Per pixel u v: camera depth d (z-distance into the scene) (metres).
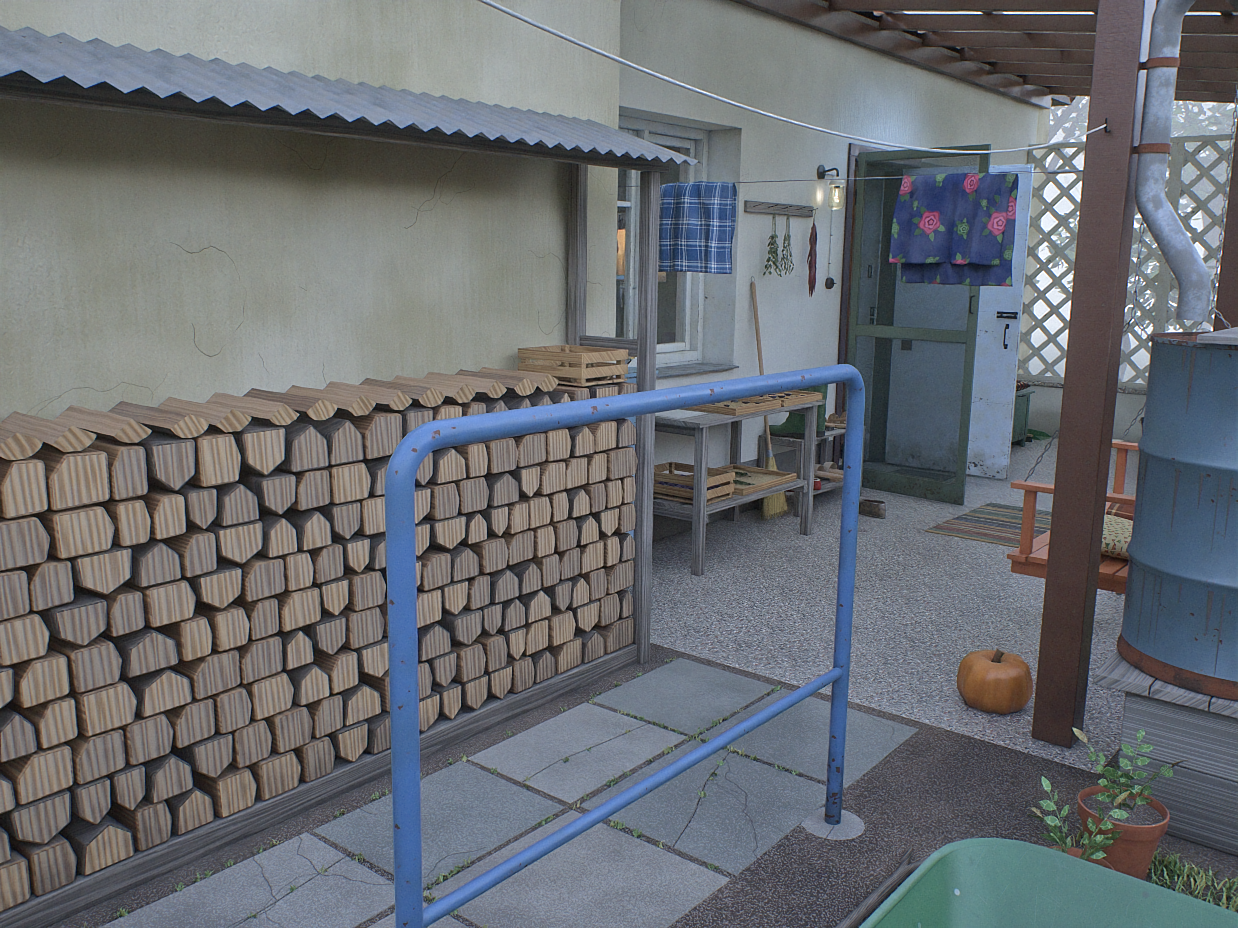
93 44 2.482
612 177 4.017
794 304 6.393
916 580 4.968
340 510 2.806
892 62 6.959
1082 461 3.128
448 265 3.453
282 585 2.699
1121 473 4.577
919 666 3.913
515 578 3.350
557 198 3.803
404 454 1.523
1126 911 1.525
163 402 2.712
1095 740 3.328
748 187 5.856
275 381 3.017
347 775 2.923
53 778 2.312
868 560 5.287
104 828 2.414
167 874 2.536
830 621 4.385
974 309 6.249
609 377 3.625
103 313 2.623
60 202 2.513
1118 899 1.540
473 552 3.209
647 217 3.608
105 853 2.422
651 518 3.821
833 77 6.406
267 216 2.933
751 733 3.331
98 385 2.636
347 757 2.925
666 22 5.135
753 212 5.926
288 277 3.007
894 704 3.574
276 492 2.645
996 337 7.146
